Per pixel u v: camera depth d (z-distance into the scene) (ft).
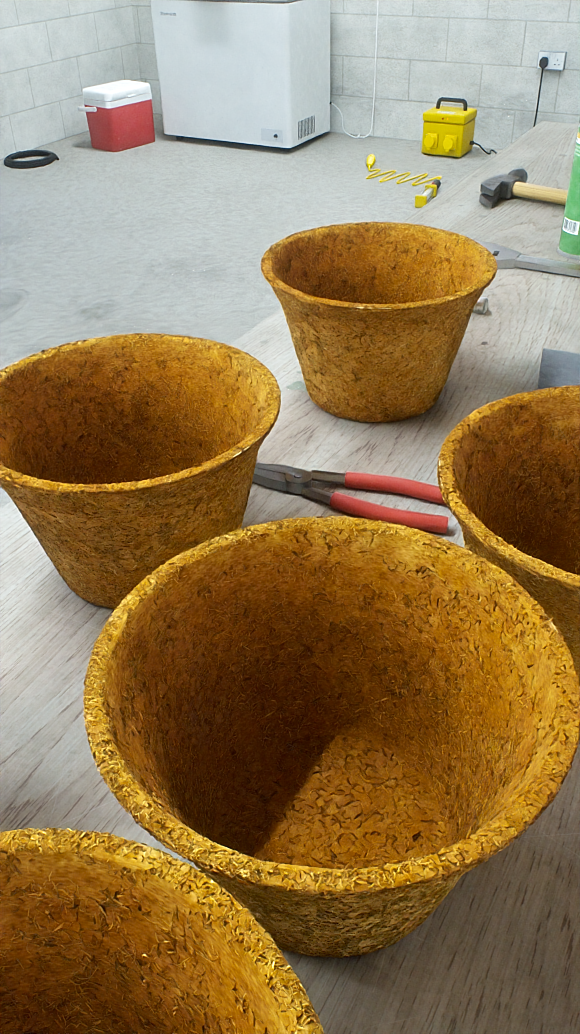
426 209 4.095
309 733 1.541
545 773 0.998
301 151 16.819
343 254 2.649
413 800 1.429
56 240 12.836
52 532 1.681
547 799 0.969
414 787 1.451
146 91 17.112
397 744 1.499
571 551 1.863
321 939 1.146
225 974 0.870
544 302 3.155
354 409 2.441
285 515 2.122
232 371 1.941
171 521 1.641
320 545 1.409
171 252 12.282
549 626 1.197
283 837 1.380
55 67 17.461
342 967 1.230
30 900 0.951
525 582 1.365
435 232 2.577
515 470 1.755
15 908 0.951
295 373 2.742
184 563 1.328
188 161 16.410
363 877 0.896
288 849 1.362
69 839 0.937
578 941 1.252
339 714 1.528
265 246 12.390
